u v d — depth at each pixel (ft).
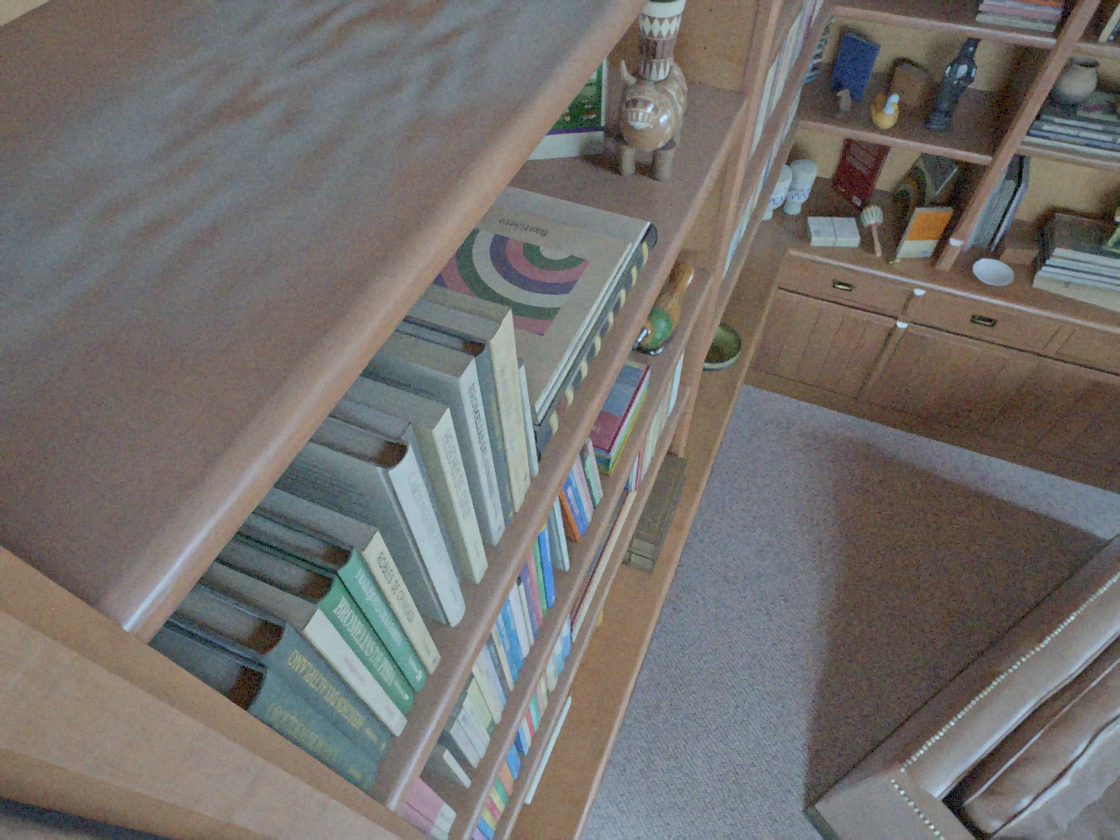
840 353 9.047
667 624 8.075
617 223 2.436
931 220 7.565
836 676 7.713
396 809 1.620
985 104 7.305
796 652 7.872
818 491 9.098
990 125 7.078
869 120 7.165
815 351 9.185
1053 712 5.167
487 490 1.759
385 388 1.391
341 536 1.228
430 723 1.705
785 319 8.975
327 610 1.180
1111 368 7.733
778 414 9.842
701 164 3.047
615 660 5.316
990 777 4.894
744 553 8.591
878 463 9.343
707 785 7.092
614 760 7.236
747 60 3.267
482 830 3.151
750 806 6.980
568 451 2.171
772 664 7.796
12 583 0.518
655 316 3.665
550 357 1.998
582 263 2.232
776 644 7.927
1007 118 6.829
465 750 2.401
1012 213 7.665
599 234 2.316
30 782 0.591
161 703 0.690
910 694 7.596
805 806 6.976
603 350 2.413
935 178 7.832
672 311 3.734
